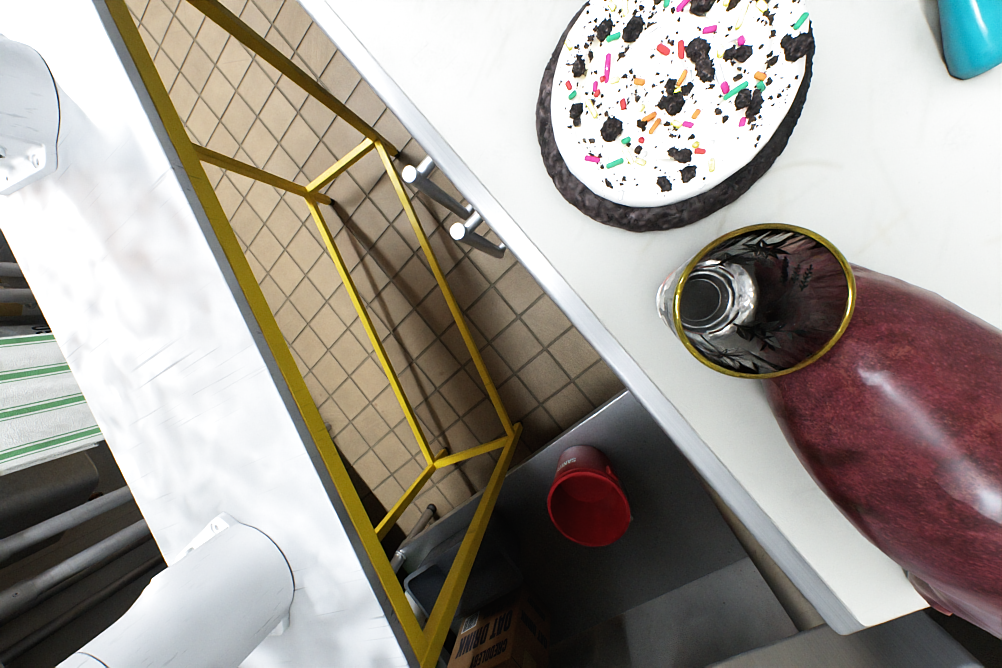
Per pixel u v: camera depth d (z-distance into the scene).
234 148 1.292
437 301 1.156
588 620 0.909
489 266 1.086
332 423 1.371
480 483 1.222
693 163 0.115
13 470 0.640
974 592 0.078
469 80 0.154
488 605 0.965
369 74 0.182
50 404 0.726
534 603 0.908
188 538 0.445
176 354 0.396
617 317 0.153
